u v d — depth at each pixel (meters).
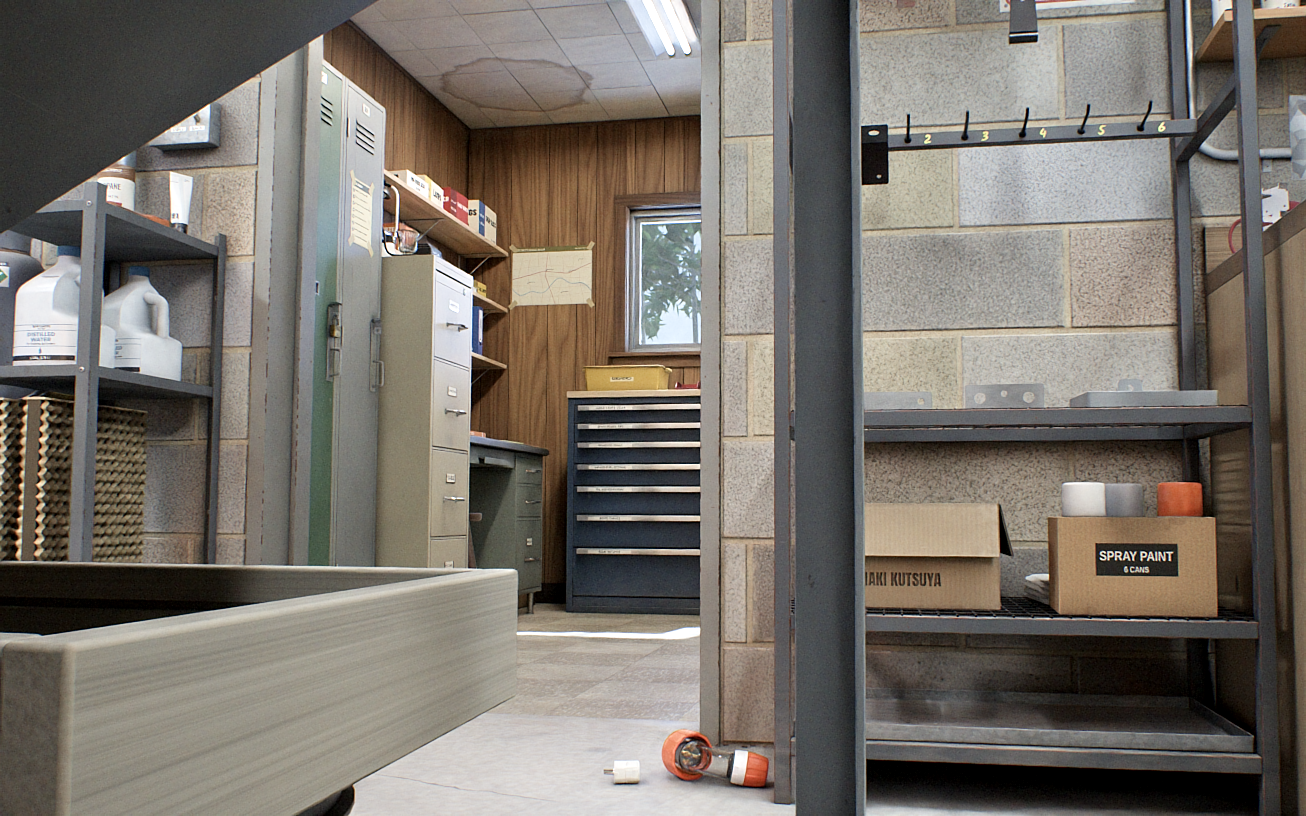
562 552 5.899
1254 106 1.773
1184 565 1.777
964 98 2.307
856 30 0.580
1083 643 2.184
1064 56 2.276
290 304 2.657
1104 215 2.237
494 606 0.537
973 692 2.185
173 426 2.595
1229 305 2.026
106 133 0.326
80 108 0.313
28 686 0.244
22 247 2.523
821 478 0.597
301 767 0.346
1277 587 1.784
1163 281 2.206
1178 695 2.144
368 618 0.396
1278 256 1.765
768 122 2.383
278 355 2.602
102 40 0.307
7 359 2.448
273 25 0.362
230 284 2.594
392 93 5.224
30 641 0.247
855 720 0.584
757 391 2.343
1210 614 1.763
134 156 2.591
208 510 2.552
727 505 2.338
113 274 2.648
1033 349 2.244
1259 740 1.713
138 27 0.316
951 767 2.100
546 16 4.753
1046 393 2.233
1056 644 2.194
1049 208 2.259
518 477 5.009
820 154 0.610
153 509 2.588
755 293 2.360
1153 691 2.153
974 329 2.273
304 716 0.349
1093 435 2.182
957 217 2.296
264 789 0.324
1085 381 2.220
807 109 0.613
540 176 6.079
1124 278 2.221
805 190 0.610
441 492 4.023
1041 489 2.221
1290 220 1.709
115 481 2.374
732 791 1.917
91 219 2.171
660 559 5.282
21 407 2.245
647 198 5.941
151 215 2.390
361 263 3.838
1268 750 1.699
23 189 0.311
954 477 2.255
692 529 5.264
